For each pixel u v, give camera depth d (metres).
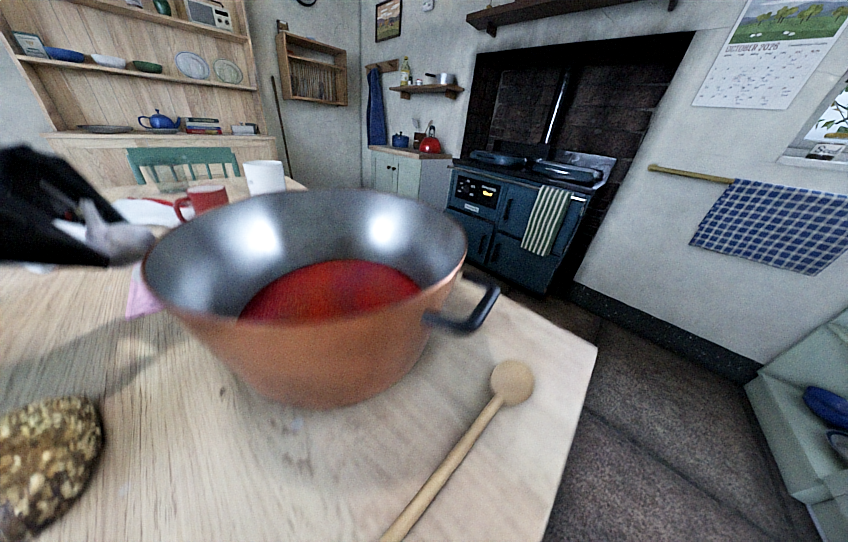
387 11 1.994
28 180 0.188
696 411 0.975
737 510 0.678
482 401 0.238
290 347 0.133
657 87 1.294
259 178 0.699
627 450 0.824
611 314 1.486
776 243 0.868
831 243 0.769
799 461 0.740
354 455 0.186
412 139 2.284
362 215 0.397
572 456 0.800
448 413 0.225
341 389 0.189
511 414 0.228
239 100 1.868
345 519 0.151
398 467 0.182
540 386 0.258
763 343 1.023
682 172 1.013
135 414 0.189
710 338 1.160
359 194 0.384
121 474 0.154
